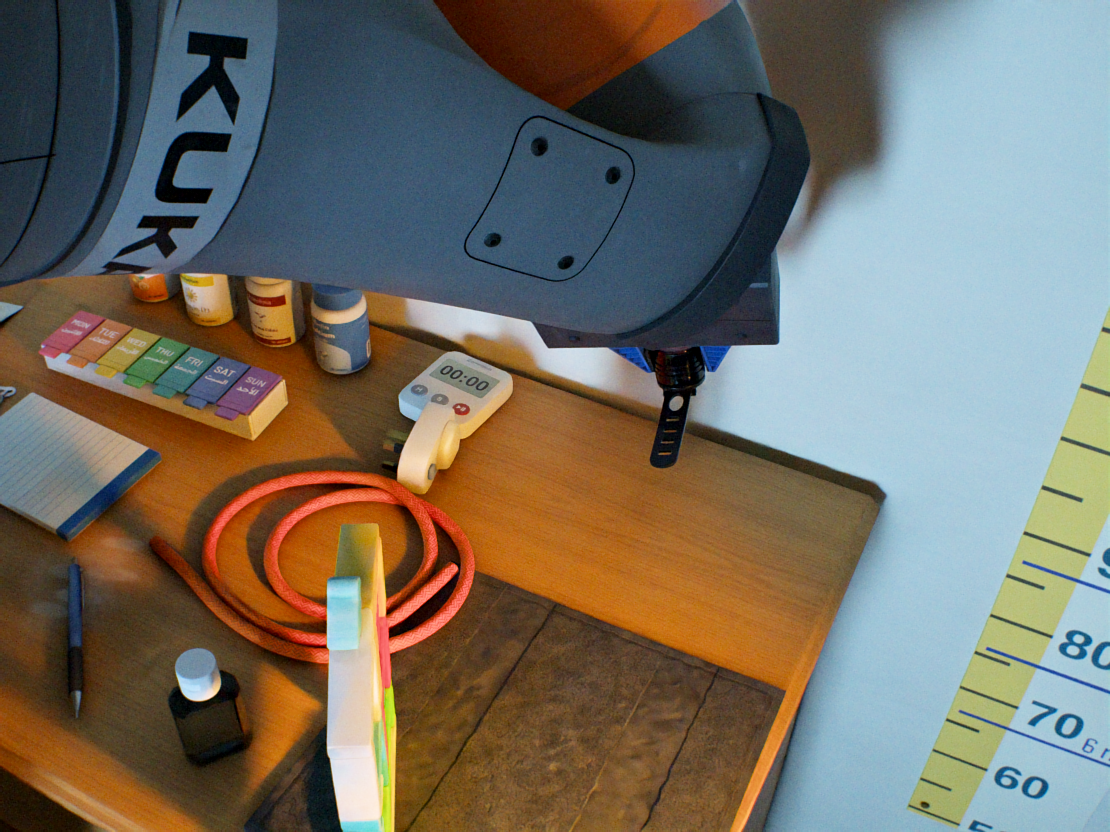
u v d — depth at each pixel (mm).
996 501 918
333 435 983
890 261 841
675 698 792
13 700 776
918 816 1183
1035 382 842
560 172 357
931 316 851
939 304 843
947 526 954
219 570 870
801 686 815
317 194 327
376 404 1014
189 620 834
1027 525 912
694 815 726
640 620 847
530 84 399
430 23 327
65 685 787
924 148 780
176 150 289
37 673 794
